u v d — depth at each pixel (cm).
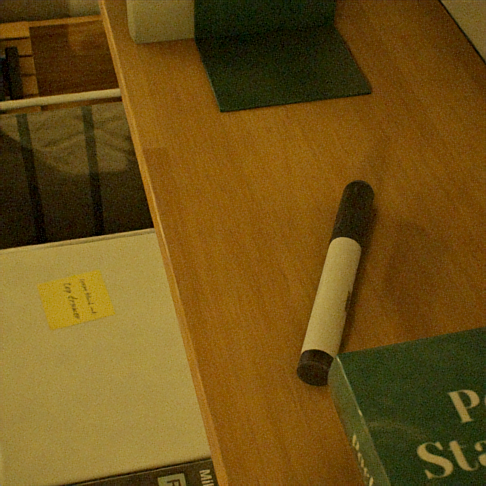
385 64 65.9
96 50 230.3
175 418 101.8
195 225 54.0
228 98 62.3
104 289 114.7
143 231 142.9
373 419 37.9
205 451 99.0
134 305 113.1
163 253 53.8
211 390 45.9
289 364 47.2
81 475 96.7
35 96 196.0
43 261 117.8
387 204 55.7
